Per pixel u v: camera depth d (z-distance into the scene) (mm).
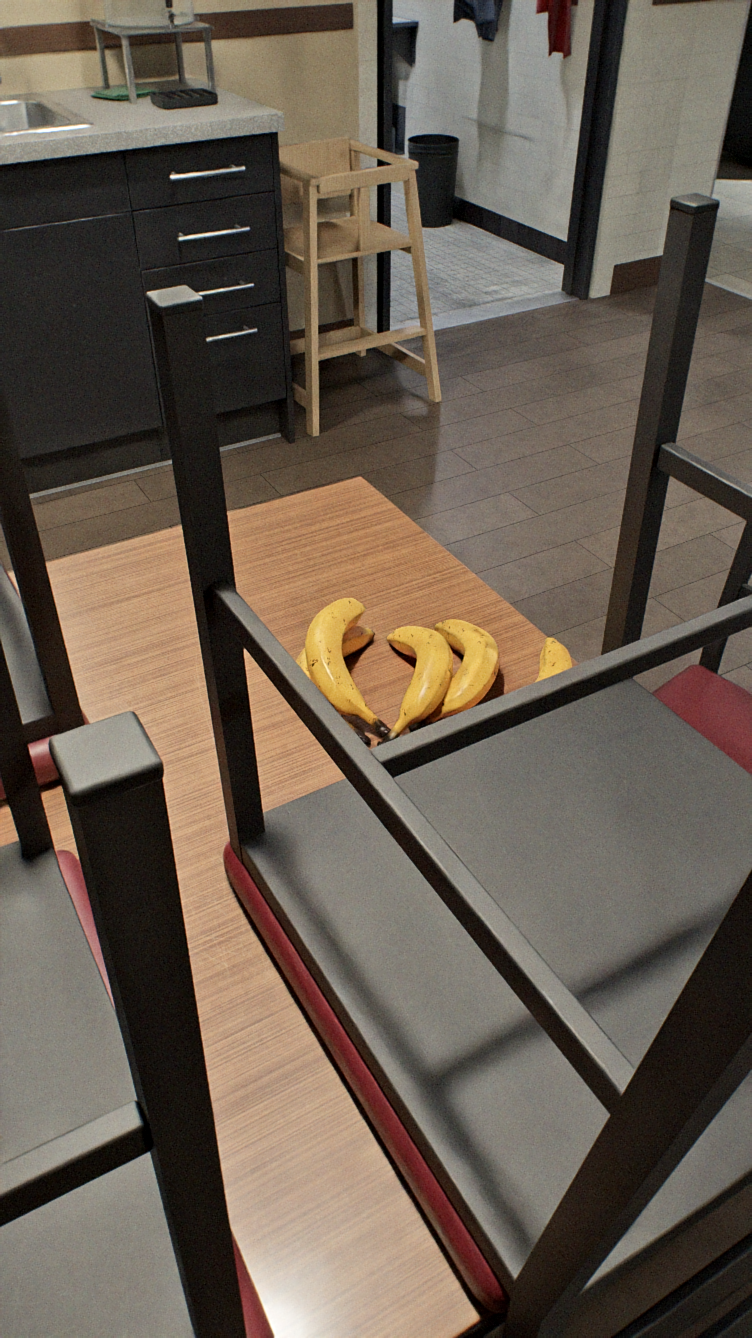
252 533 1227
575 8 3883
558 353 3616
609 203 3850
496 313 3927
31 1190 337
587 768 810
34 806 717
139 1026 307
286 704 978
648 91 3660
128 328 2614
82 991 652
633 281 4119
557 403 3283
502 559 2552
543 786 795
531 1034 627
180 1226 393
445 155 4650
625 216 3922
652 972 662
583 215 3886
